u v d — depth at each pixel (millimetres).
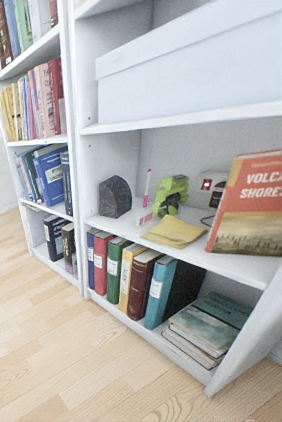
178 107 451
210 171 653
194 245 581
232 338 632
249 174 424
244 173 427
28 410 806
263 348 643
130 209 820
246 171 424
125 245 791
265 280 444
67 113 705
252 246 490
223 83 379
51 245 1265
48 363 931
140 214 782
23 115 942
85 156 748
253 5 316
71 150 762
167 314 811
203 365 677
